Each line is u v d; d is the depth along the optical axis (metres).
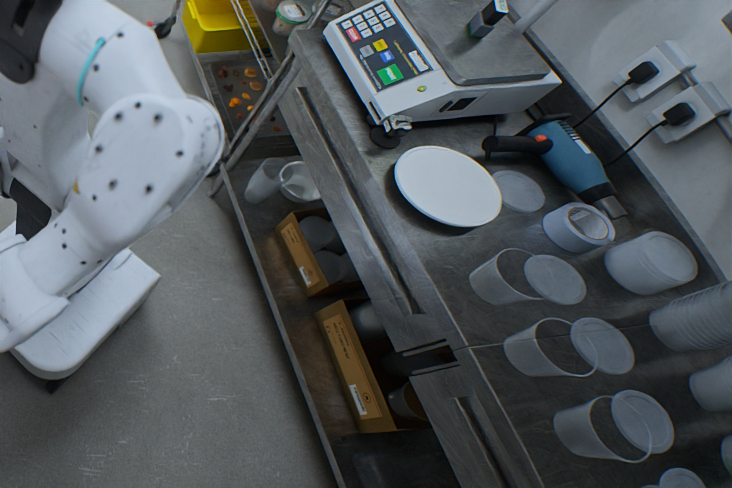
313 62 1.307
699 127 0.935
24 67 0.523
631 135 1.078
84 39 0.463
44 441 1.619
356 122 1.206
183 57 2.537
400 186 1.080
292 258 1.706
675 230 0.998
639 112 1.059
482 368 0.915
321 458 1.615
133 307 1.542
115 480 1.568
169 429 1.646
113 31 0.456
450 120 1.213
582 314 0.971
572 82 1.173
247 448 1.624
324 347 1.575
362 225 1.145
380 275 1.147
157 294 1.885
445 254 1.031
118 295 1.480
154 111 0.421
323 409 1.481
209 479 1.576
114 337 1.797
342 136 1.214
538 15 1.129
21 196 0.923
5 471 1.574
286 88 1.500
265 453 1.618
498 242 1.047
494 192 1.076
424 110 1.146
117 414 1.665
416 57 1.159
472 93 1.108
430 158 1.120
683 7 0.955
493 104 1.158
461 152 1.165
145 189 0.439
